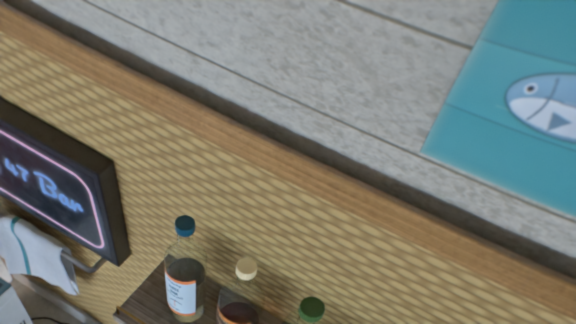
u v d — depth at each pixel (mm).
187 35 706
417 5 521
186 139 827
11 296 1561
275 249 899
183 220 832
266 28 634
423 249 709
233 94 740
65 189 1092
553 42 471
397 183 686
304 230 819
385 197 670
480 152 570
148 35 757
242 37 661
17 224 1361
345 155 702
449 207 668
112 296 1541
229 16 652
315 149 723
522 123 526
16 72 973
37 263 1479
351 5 555
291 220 820
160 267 1116
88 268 1305
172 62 765
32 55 907
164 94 766
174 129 827
